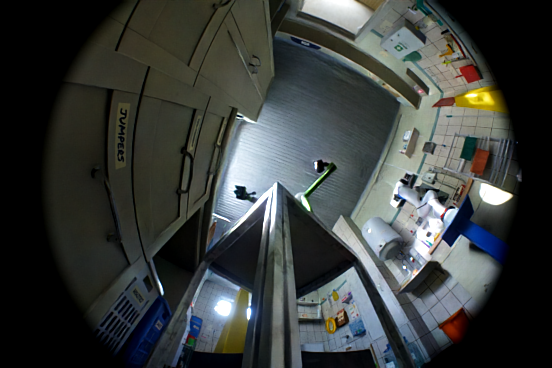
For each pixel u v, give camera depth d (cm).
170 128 26.5
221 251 55.0
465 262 47.3
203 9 19.9
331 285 246.9
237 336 75.4
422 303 79.1
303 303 233.4
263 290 14.8
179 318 30.4
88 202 10.6
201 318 249.9
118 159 14.7
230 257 60.9
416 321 66.9
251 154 250.1
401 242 135.2
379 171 237.9
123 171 16.4
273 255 18.3
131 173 18.9
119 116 12.4
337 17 159.2
